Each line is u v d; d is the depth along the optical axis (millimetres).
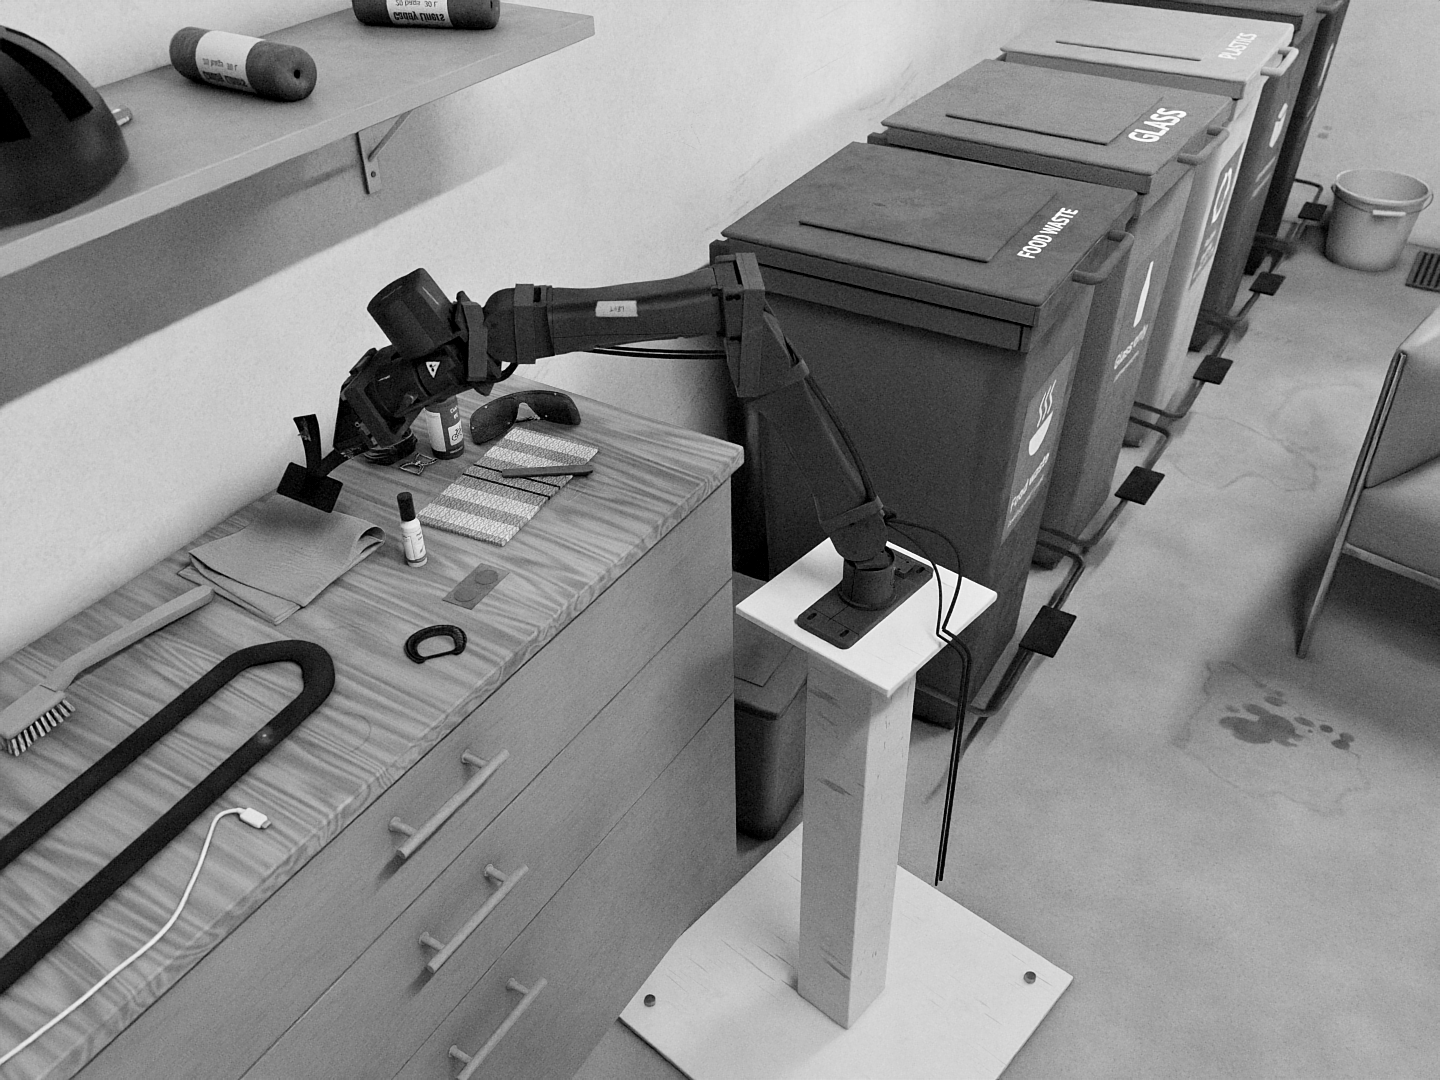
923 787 2373
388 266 1669
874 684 1422
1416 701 2531
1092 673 2615
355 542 1466
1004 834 2280
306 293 1564
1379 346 3717
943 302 1914
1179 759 2418
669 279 1282
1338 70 4142
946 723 2486
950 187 2171
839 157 2321
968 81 2670
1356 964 2050
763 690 2073
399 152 1625
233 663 1325
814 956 1922
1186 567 2893
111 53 1258
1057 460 2703
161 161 1079
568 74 1862
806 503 2329
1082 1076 1905
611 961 1845
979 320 1904
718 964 2059
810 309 2076
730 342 1268
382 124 1586
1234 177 3108
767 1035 1955
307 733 1255
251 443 1562
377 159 1597
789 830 2297
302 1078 1282
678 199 2216
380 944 1328
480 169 1763
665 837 1876
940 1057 1920
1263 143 3327
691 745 1855
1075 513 2825
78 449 1361
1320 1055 1924
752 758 2139
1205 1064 1916
